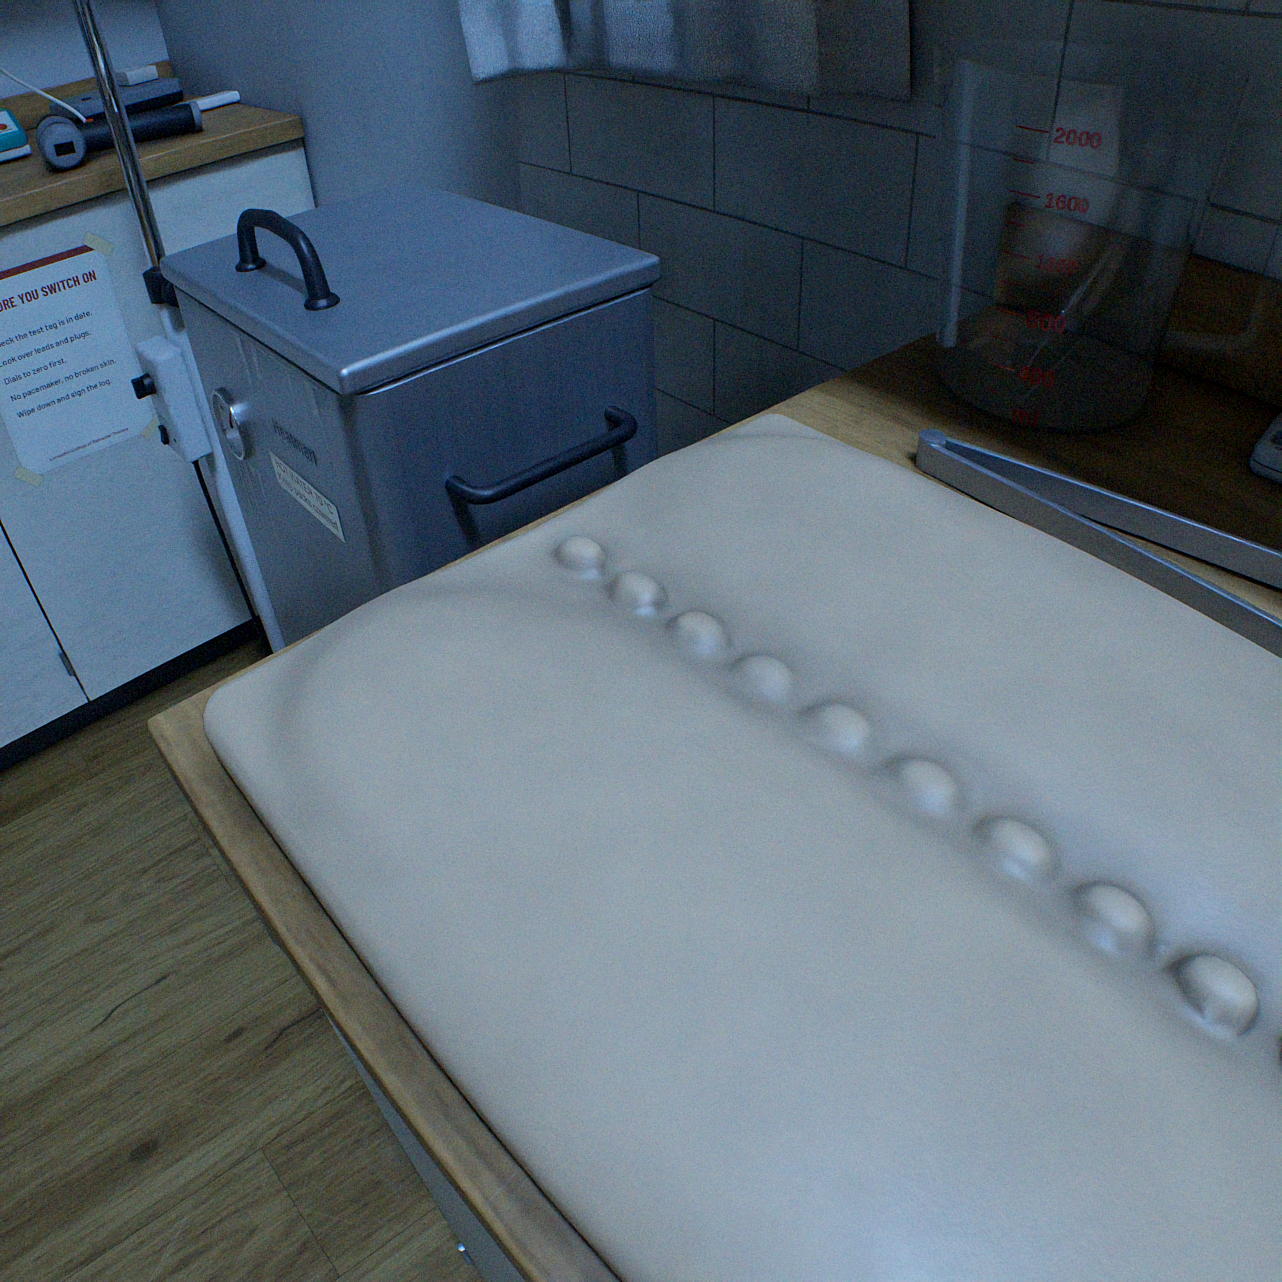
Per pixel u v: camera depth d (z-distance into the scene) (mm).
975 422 517
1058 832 264
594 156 899
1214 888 242
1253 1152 191
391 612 342
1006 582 331
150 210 992
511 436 562
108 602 1513
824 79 628
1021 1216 182
